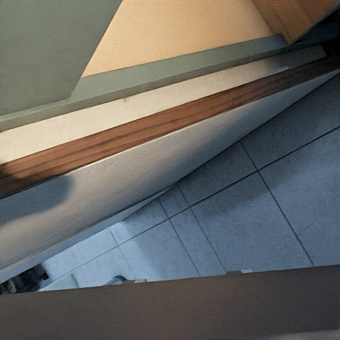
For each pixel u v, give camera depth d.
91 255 2.532
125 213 1.634
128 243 2.080
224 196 1.393
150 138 0.523
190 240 1.642
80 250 2.652
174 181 1.476
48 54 0.334
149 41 0.565
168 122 0.549
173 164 0.927
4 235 0.623
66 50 0.343
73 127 0.482
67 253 2.874
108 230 2.213
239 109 0.668
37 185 0.431
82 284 2.854
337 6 0.665
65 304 0.054
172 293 0.054
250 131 1.171
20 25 0.279
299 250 1.218
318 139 1.042
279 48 0.703
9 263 1.109
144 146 0.538
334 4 0.637
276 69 0.750
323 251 1.151
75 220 0.957
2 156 0.425
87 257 2.598
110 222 1.678
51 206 0.598
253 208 1.306
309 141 1.064
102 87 0.472
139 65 0.516
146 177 0.889
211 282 0.057
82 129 0.487
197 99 0.597
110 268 2.372
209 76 0.645
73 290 0.060
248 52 0.649
